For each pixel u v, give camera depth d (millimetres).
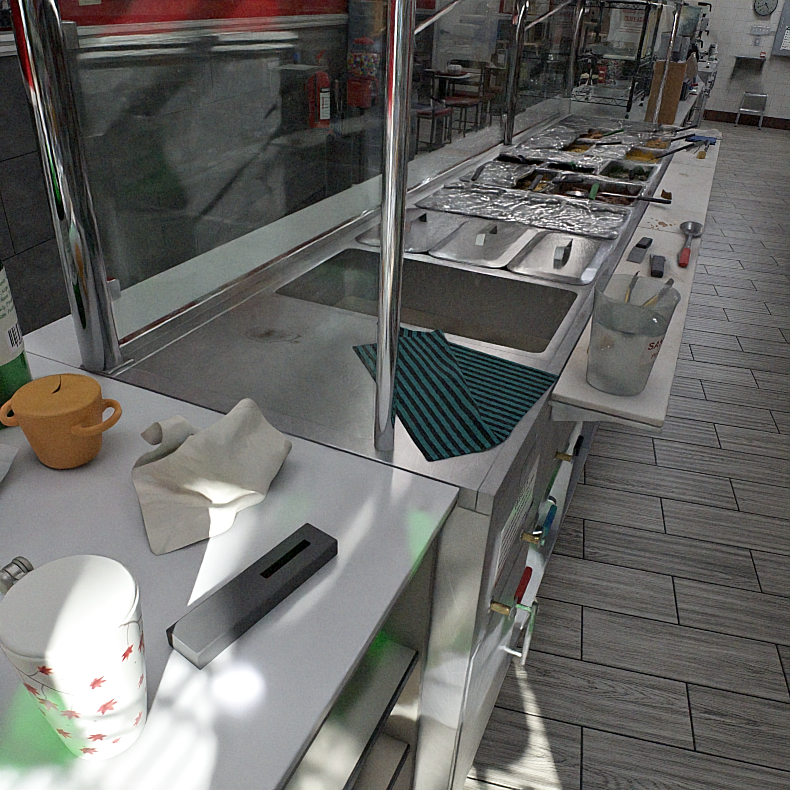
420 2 9060
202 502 723
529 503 1070
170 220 3180
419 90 9621
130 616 428
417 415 890
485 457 819
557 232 1606
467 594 847
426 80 9514
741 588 1896
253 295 1215
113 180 2717
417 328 1124
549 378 994
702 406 2757
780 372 3050
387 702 839
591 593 1859
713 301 3756
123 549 660
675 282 1367
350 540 686
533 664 1651
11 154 2175
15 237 2254
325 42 4747
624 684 1611
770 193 6122
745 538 2076
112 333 939
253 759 485
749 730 1514
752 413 2726
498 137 2546
